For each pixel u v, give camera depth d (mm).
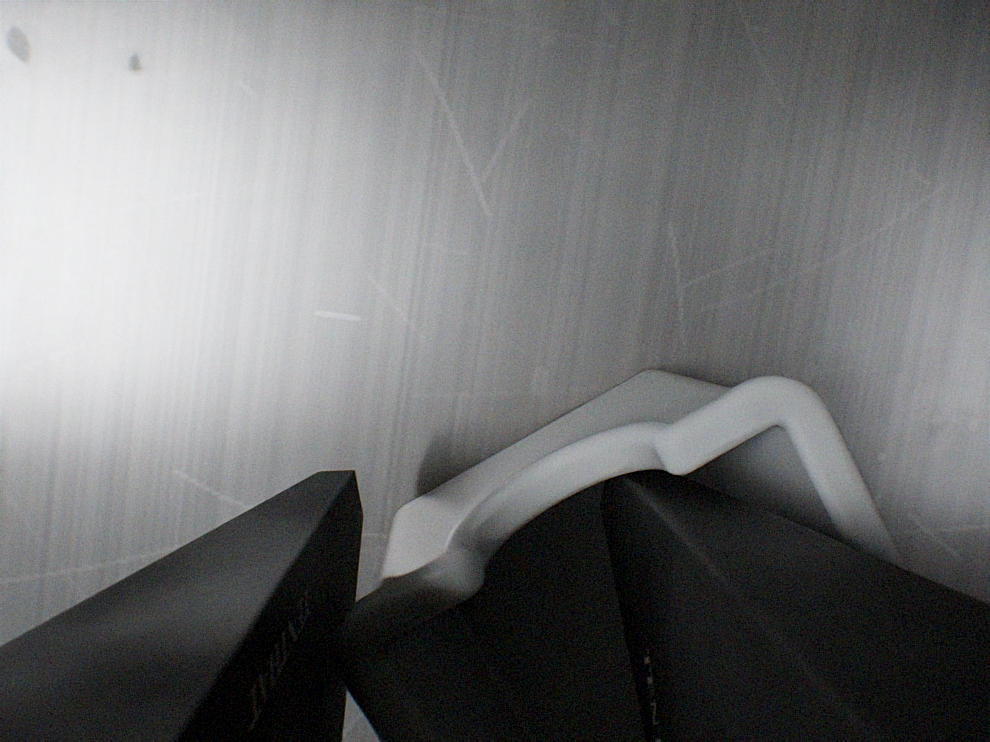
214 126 124
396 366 131
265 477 131
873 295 137
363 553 134
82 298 125
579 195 130
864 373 138
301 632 69
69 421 127
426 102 127
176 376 128
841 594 56
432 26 126
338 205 127
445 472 133
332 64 125
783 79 131
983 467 142
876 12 131
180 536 131
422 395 132
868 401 138
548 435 124
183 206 125
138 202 125
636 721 137
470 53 127
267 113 125
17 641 52
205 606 57
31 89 122
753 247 134
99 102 123
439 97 127
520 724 134
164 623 54
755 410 83
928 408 140
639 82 129
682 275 133
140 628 54
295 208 127
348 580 97
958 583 144
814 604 54
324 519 82
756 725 54
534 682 134
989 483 142
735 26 130
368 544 133
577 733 136
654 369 131
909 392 139
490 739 108
